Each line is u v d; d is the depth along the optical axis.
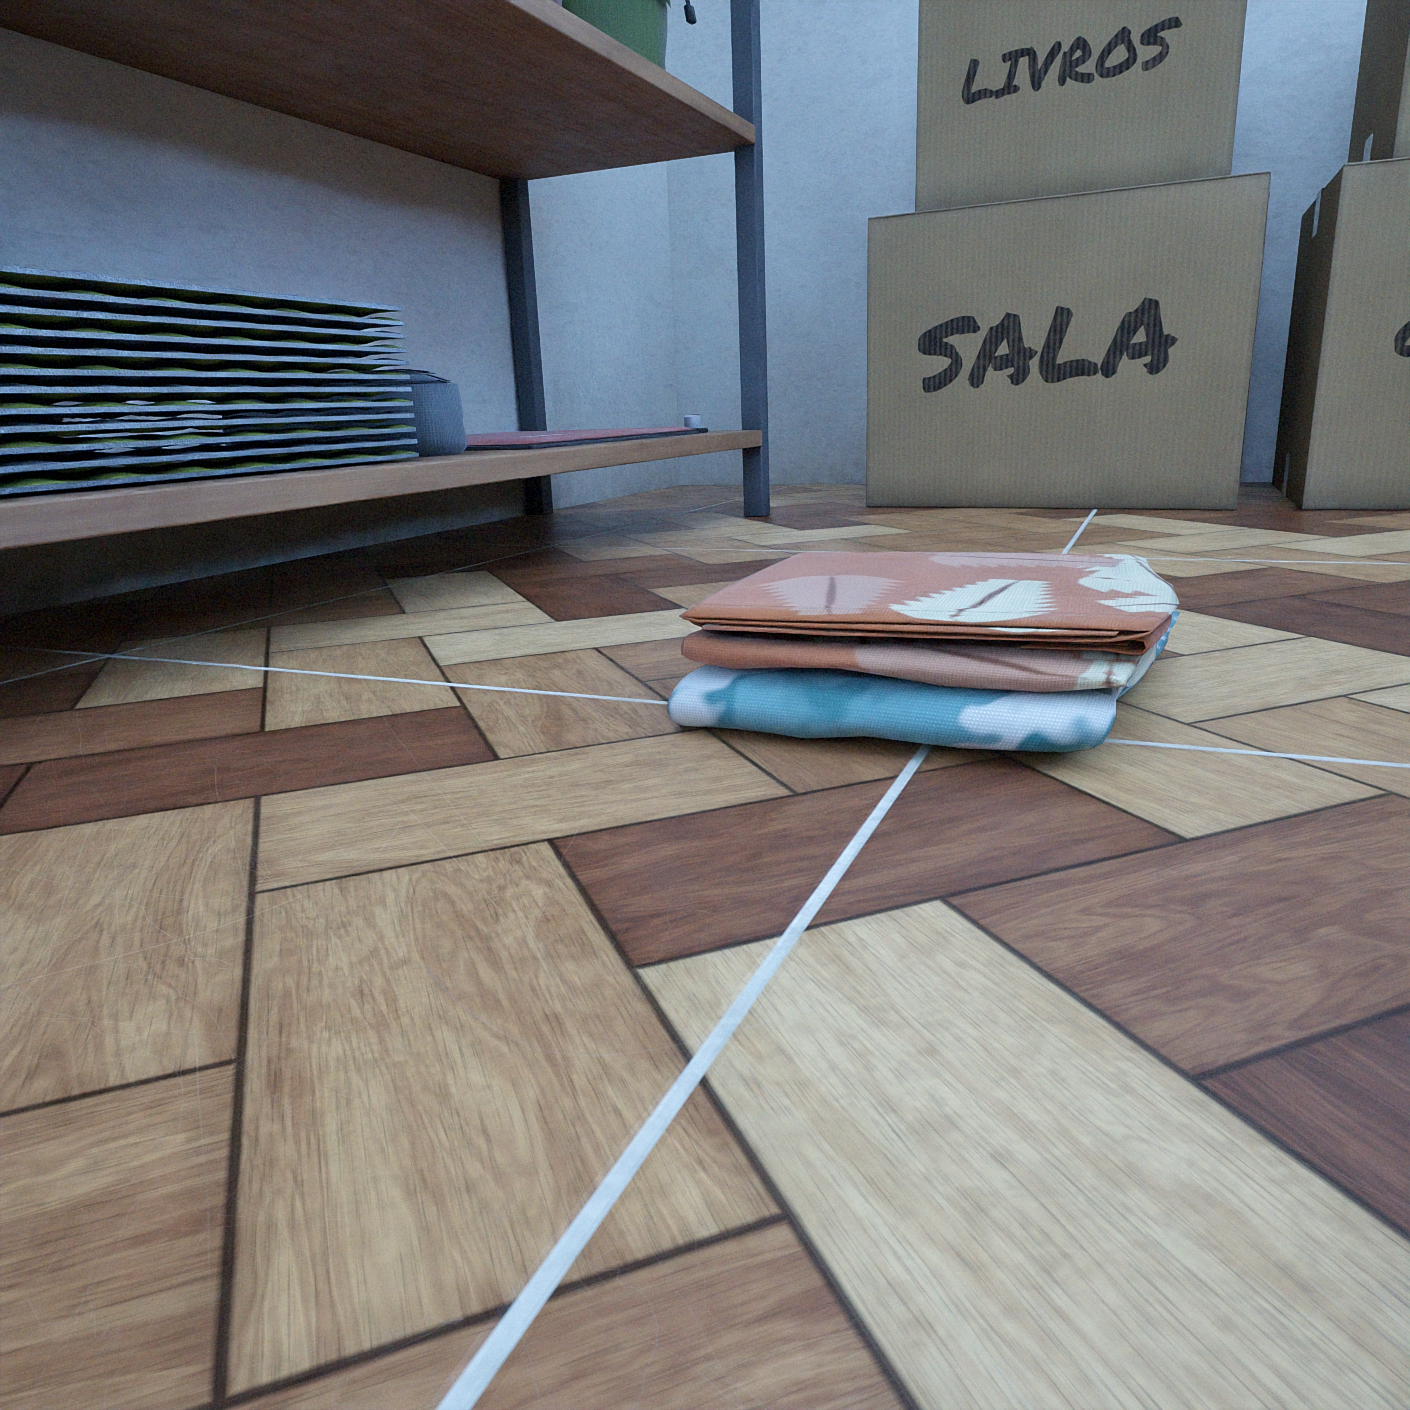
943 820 0.396
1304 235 1.513
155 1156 0.229
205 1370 0.177
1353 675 0.571
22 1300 0.193
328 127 1.209
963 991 0.281
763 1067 0.252
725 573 0.997
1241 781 0.424
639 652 0.687
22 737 0.548
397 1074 0.255
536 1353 0.178
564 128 1.243
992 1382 0.170
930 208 1.456
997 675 0.441
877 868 0.357
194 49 0.936
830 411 1.984
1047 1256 0.194
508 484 1.592
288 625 0.822
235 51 0.945
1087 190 1.372
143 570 1.035
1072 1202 0.207
